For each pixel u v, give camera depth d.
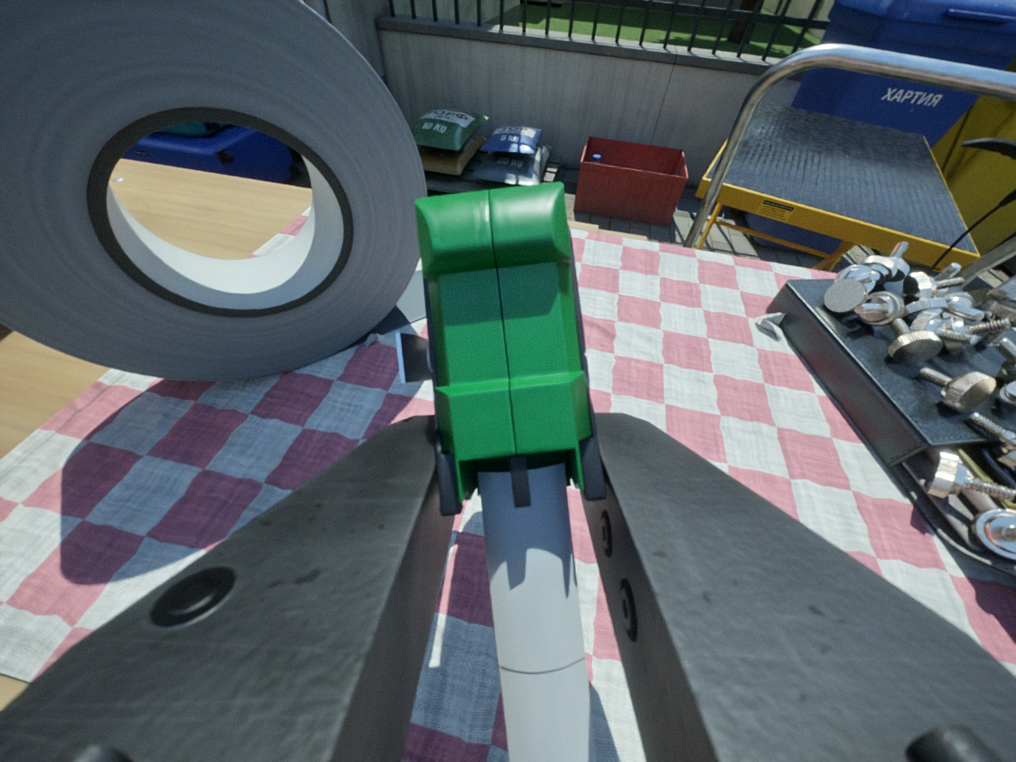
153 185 0.332
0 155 0.101
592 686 0.127
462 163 1.806
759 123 0.964
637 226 1.845
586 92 1.946
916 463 0.181
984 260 0.522
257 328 0.177
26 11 0.090
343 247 0.177
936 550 0.163
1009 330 0.225
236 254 0.273
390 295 0.211
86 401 0.187
